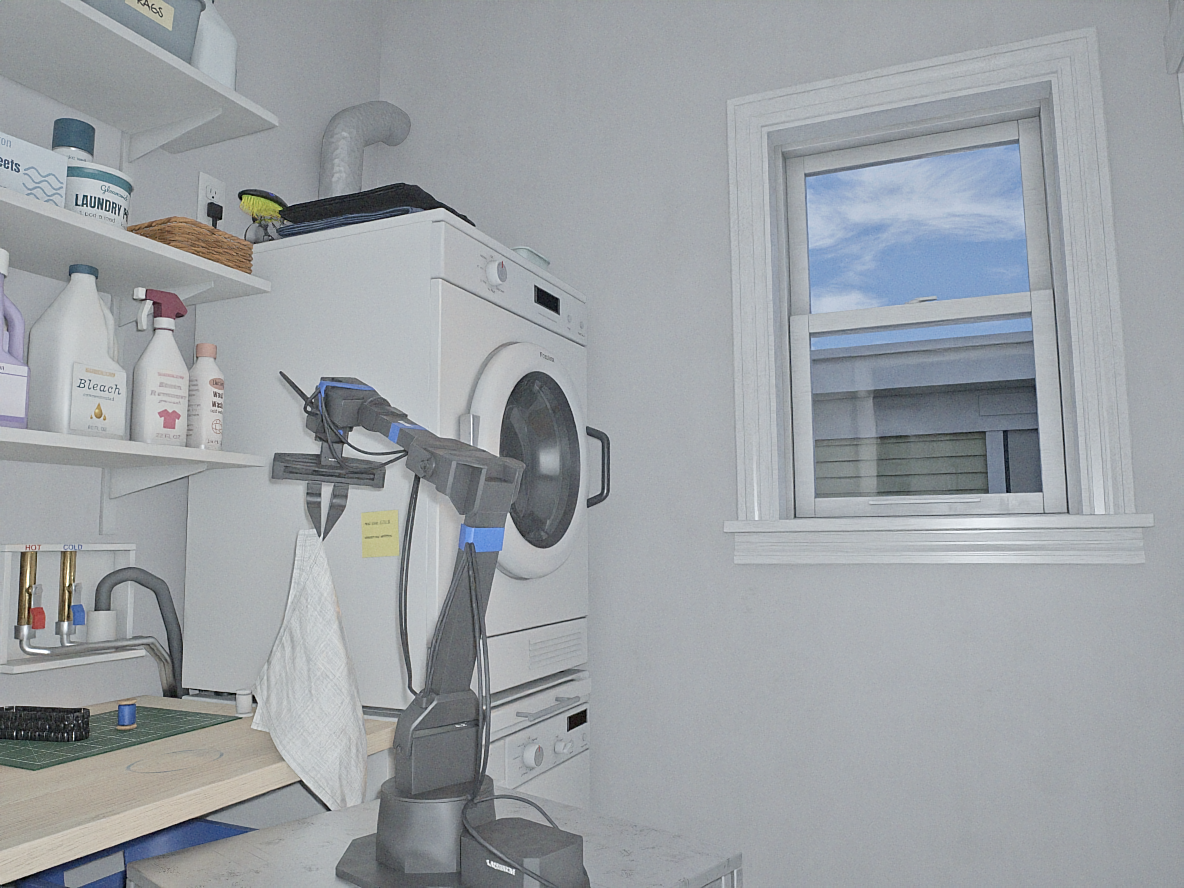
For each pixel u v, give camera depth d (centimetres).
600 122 209.5
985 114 181.0
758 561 182.5
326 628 118.1
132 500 162.0
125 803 94.7
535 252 194.6
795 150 198.2
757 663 182.4
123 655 149.0
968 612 166.8
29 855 81.8
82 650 143.7
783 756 178.5
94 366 130.0
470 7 228.7
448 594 89.5
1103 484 158.5
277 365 158.3
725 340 191.8
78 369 127.3
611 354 202.7
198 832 147.1
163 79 143.7
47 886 118.9
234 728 133.1
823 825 174.0
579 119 211.9
